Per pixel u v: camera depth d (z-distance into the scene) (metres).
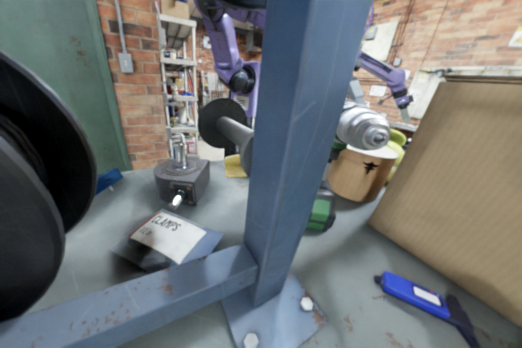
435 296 0.186
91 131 1.212
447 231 0.217
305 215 0.128
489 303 0.187
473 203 0.191
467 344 0.154
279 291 0.185
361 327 0.166
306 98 0.078
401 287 0.195
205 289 0.120
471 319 0.175
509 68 1.729
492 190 0.176
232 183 0.421
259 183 0.120
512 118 0.157
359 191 0.383
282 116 0.087
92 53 1.025
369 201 0.395
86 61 1.027
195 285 0.121
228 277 0.129
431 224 0.232
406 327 0.167
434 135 0.215
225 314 0.169
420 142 0.231
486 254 0.186
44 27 0.869
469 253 0.199
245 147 0.122
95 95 1.131
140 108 1.192
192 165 0.354
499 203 0.173
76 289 0.171
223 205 0.340
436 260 0.231
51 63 0.949
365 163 0.354
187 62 1.930
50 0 0.835
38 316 0.090
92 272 0.190
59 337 0.083
